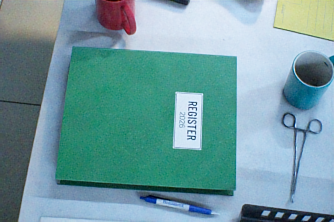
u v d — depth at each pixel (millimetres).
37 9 2107
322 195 1059
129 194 1049
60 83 1138
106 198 1045
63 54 1166
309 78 1153
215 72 1115
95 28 1194
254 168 1077
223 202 1048
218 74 1113
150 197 1038
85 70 1108
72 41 1179
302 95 1078
